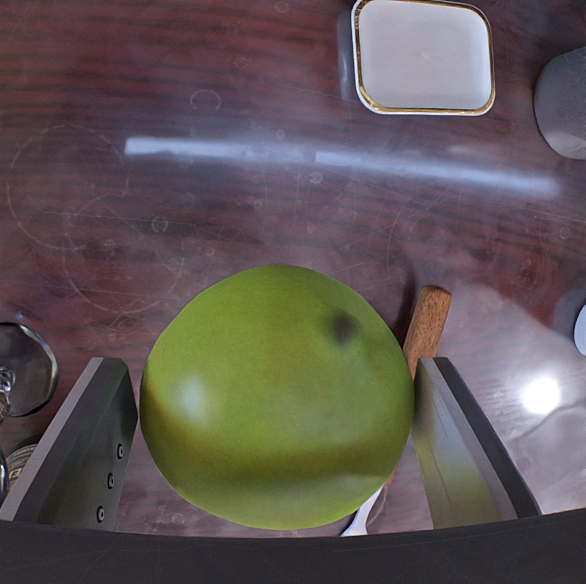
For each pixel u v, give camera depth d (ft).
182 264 0.757
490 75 0.772
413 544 0.177
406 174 0.816
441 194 0.841
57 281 0.713
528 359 0.985
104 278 0.731
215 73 0.701
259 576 0.165
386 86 0.754
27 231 0.683
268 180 0.760
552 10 0.813
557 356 1.009
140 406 0.378
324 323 0.332
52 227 0.692
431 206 0.842
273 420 0.304
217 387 0.309
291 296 0.344
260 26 0.699
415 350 0.836
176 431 0.322
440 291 0.816
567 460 1.109
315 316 0.335
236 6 0.682
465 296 0.903
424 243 0.855
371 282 0.846
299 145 0.759
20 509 0.222
